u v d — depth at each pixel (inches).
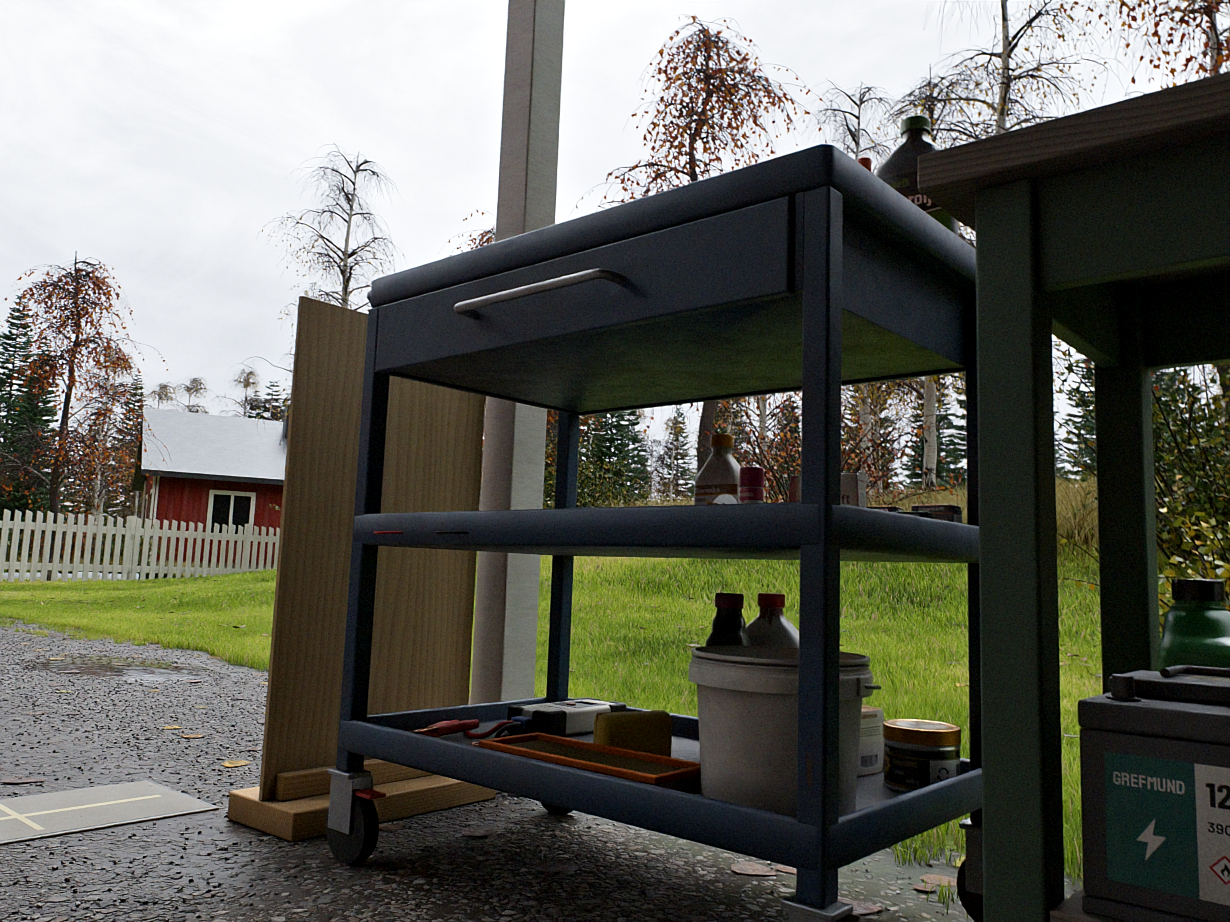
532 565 74.14
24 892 46.31
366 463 55.37
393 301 55.71
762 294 38.13
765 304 40.01
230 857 52.93
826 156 37.22
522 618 73.04
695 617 238.82
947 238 45.54
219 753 81.45
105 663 147.33
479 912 45.78
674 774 41.20
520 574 73.14
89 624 210.50
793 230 37.92
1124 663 41.07
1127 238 30.09
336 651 63.04
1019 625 30.49
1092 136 29.86
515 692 72.08
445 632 70.30
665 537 40.14
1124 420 42.20
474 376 57.00
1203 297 41.43
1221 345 40.76
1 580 474.35
